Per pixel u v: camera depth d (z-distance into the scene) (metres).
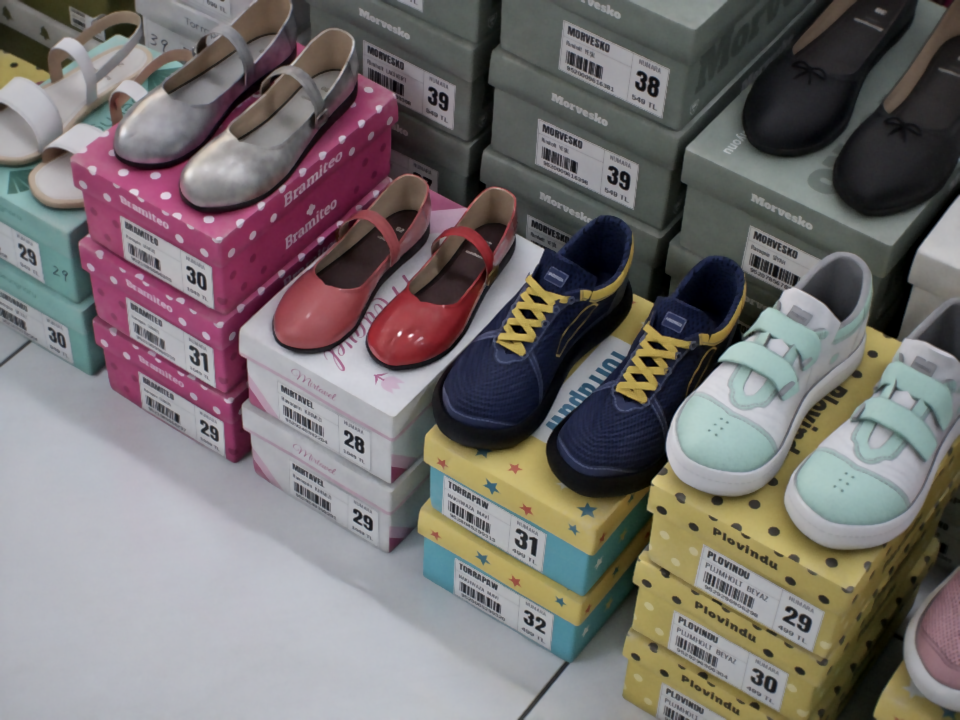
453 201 1.768
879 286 1.525
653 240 1.642
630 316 1.617
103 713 1.545
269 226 1.577
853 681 1.521
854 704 1.582
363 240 1.649
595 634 1.618
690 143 1.556
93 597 1.621
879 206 1.493
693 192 1.580
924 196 1.513
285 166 1.566
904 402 1.342
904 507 1.333
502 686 1.579
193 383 1.673
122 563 1.647
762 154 1.550
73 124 1.743
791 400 1.374
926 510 1.463
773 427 1.361
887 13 1.669
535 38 1.593
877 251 1.494
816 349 1.371
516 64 1.618
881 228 1.496
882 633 1.536
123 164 1.580
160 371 1.696
